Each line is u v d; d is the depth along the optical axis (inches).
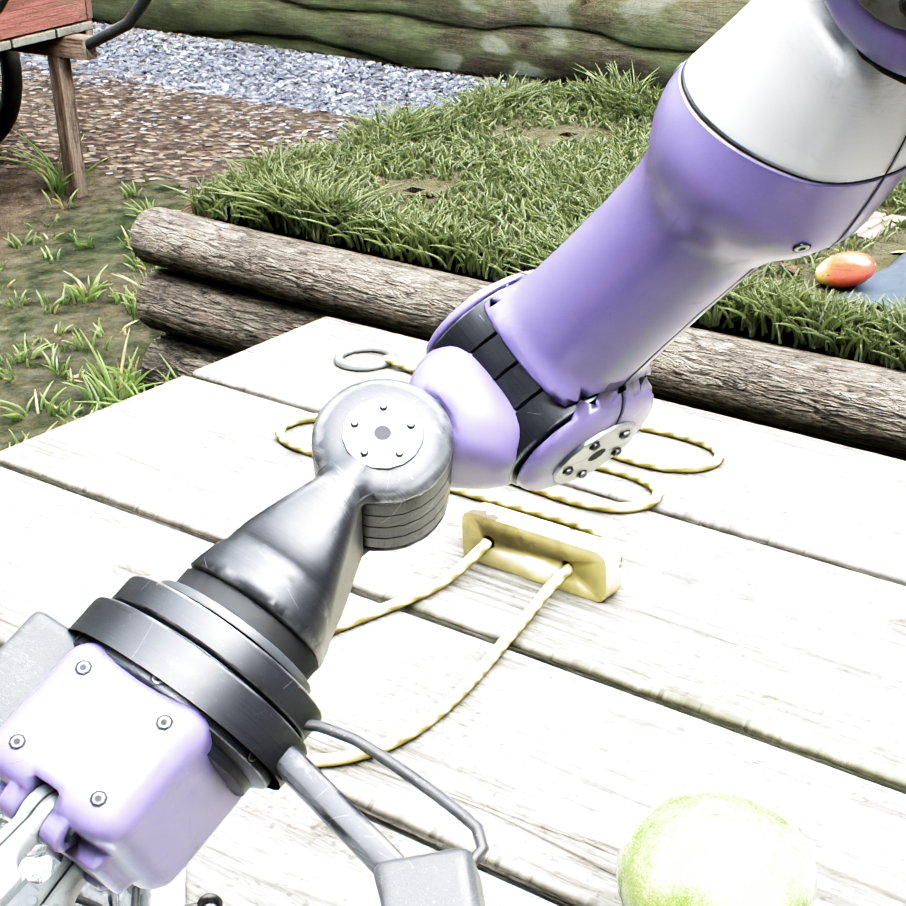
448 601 33.99
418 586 34.57
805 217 16.06
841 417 83.95
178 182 164.26
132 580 18.74
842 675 31.18
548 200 105.55
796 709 30.26
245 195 107.25
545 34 191.37
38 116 188.62
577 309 18.45
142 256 111.41
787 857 23.63
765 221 16.13
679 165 16.28
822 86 14.95
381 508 19.18
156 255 110.35
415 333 100.05
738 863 23.35
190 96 194.53
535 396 19.48
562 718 30.25
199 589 18.63
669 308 17.96
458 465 19.76
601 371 18.99
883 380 83.23
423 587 34.05
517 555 34.60
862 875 26.24
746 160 15.77
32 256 145.88
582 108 127.95
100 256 145.23
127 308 133.22
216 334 109.37
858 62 14.71
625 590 34.16
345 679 31.60
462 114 124.73
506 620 33.27
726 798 24.29
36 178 166.84
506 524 34.47
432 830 27.62
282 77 202.06
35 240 149.79
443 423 19.28
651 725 29.97
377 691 31.21
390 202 106.48
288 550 18.59
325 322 47.95
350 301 101.10
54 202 159.53
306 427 41.67
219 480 39.21
